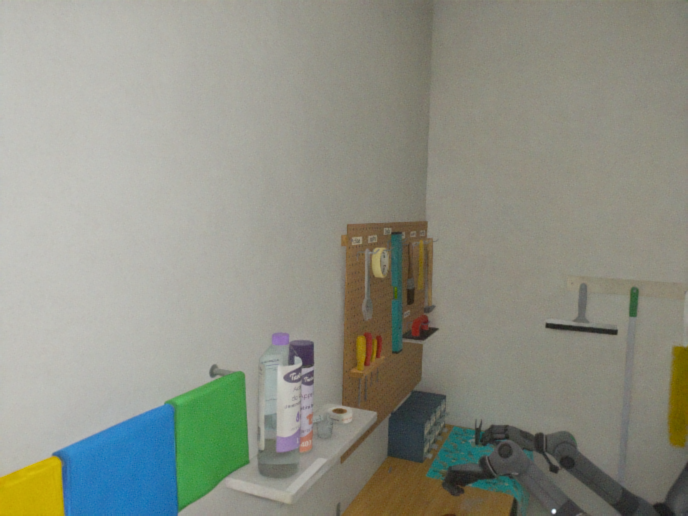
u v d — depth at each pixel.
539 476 1.488
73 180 0.704
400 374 2.046
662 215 1.986
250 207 1.087
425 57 2.189
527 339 2.200
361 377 1.556
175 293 0.897
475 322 2.277
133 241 0.806
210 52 0.944
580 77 2.060
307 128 1.291
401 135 1.960
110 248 0.767
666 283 1.983
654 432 2.044
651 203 1.997
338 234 1.495
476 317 2.274
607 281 2.058
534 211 2.156
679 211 1.964
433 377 2.363
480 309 2.265
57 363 0.698
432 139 2.295
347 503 1.677
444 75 2.257
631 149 2.010
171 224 0.879
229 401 0.928
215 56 0.958
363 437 1.710
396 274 1.783
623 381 2.073
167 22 0.844
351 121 1.532
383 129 1.780
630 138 2.009
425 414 2.050
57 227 0.687
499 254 2.220
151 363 0.855
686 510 1.584
